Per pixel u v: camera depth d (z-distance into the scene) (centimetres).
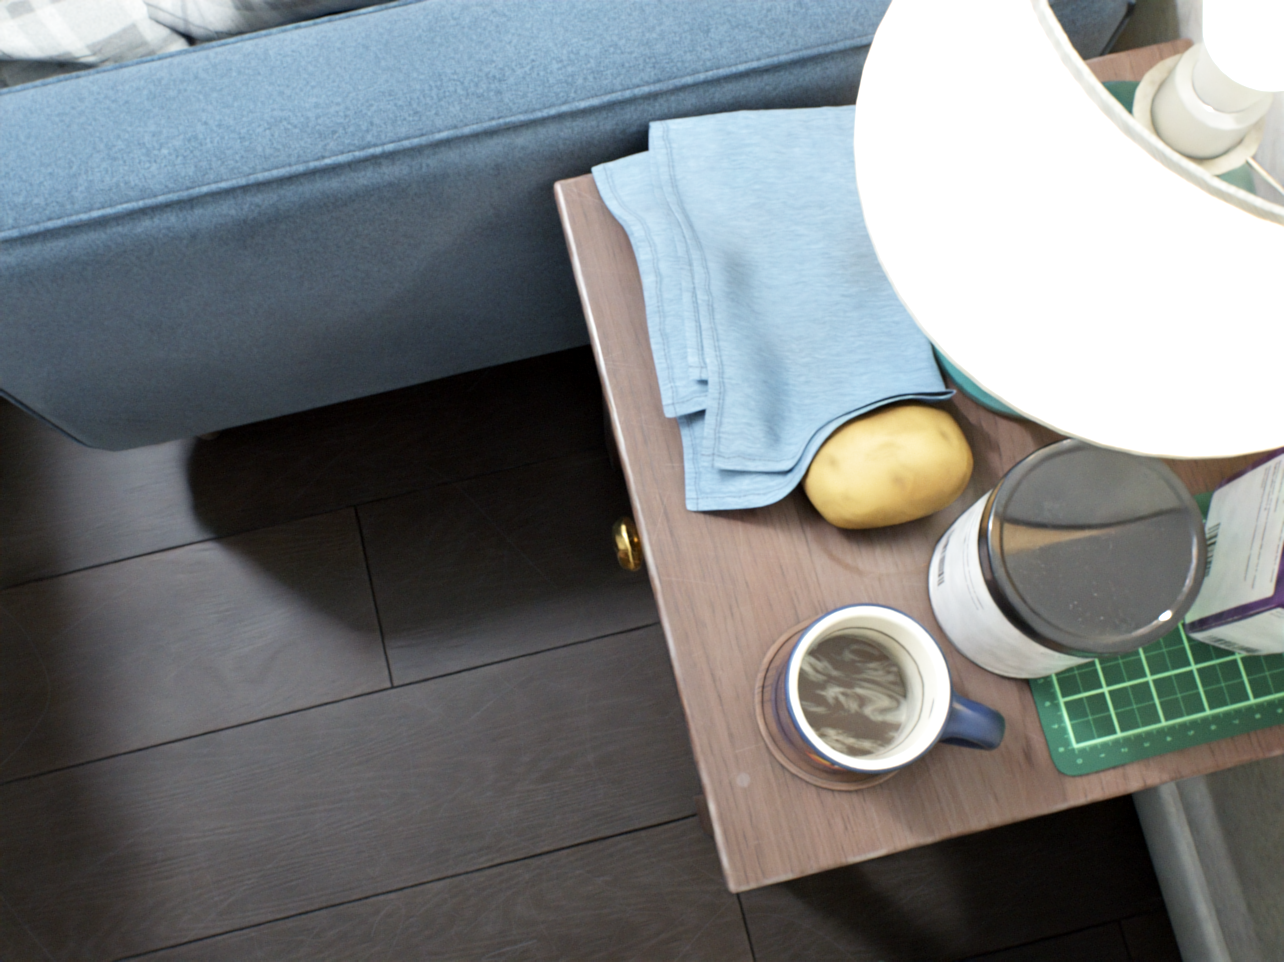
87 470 141.1
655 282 80.3
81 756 135.4
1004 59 46.6
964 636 77.2
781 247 84.8
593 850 133.5
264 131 83.9
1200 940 125.9
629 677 136.8
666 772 135.0
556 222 96.7
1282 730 79.4
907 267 59.6
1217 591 76.1
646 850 133.5
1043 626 66.4
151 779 135.0
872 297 84.1
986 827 78.4
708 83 86.3
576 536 139.6
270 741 135.7
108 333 96.3
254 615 138.1
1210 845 121.9
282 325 101.7
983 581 69.0
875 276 84.4
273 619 138.0
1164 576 67.0
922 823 78.4
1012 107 47.2
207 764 135.2
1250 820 112.8
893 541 81.6
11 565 139.2
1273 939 113.8
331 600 138.4
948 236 55.2
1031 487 67.9
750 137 86.0
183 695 136.6
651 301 80.4
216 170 84.1
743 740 79.3
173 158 83.6
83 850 133.6
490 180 88.3
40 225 83.9
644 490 82.3
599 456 141.3
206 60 85.0
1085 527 67.5
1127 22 101.8
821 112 86.5
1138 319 50.3
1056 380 56.7
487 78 84.5
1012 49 45.9
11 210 83.4
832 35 86.0
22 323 91.9
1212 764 79.0
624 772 135.0
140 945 131.9
